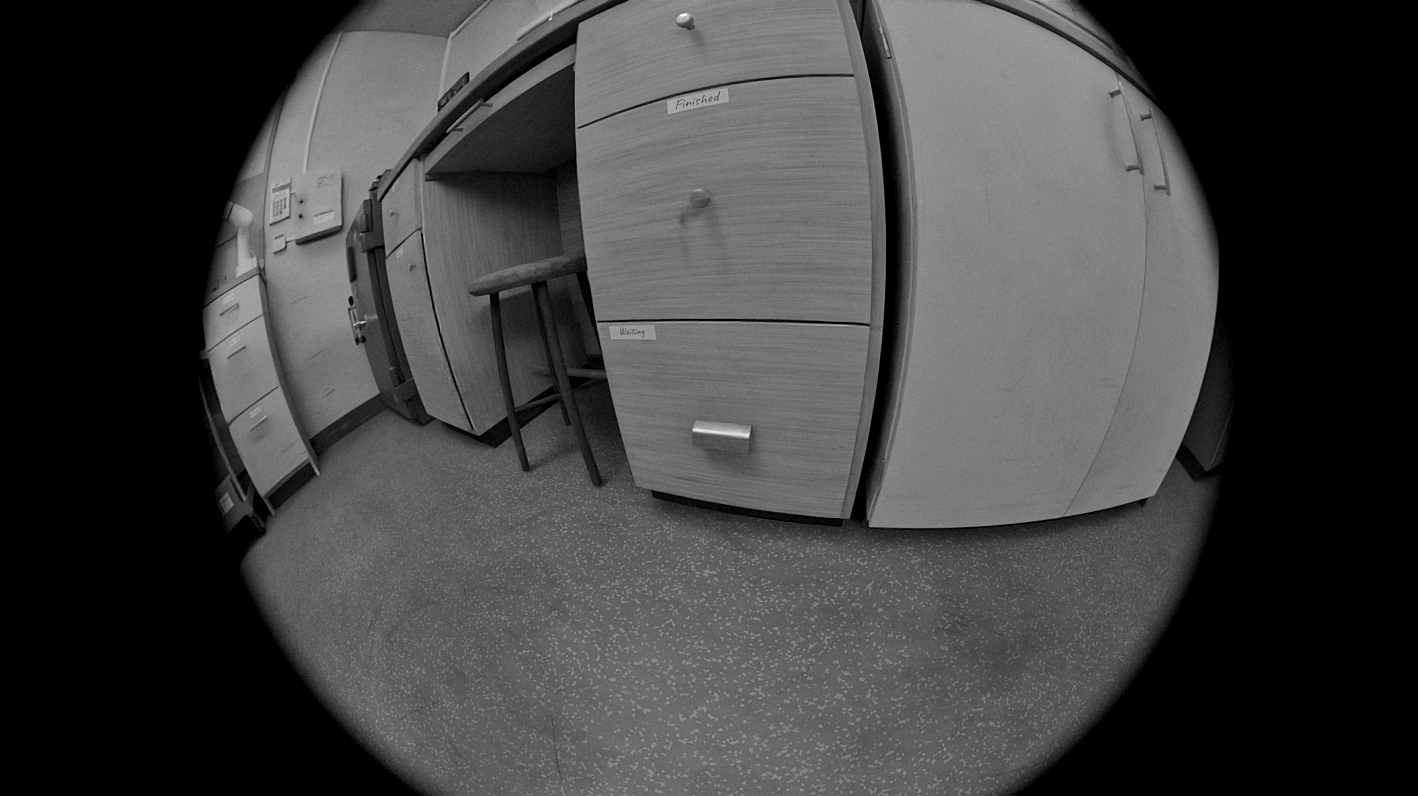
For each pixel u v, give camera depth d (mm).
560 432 928
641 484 564
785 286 350
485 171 665
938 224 265
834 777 134
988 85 162
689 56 257
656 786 140
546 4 620
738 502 506
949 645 267
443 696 174
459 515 572
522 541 531
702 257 365
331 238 671
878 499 423
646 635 371
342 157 542
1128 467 223
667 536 564
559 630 361
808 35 210
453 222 623
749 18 214
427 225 546
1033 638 198
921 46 172
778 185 305
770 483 469
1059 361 255
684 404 457
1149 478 191
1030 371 279
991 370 301
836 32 198
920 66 187
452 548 476
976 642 250
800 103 256
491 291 501
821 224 309
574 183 949
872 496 459
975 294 278
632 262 394
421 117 931
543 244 977
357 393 969
